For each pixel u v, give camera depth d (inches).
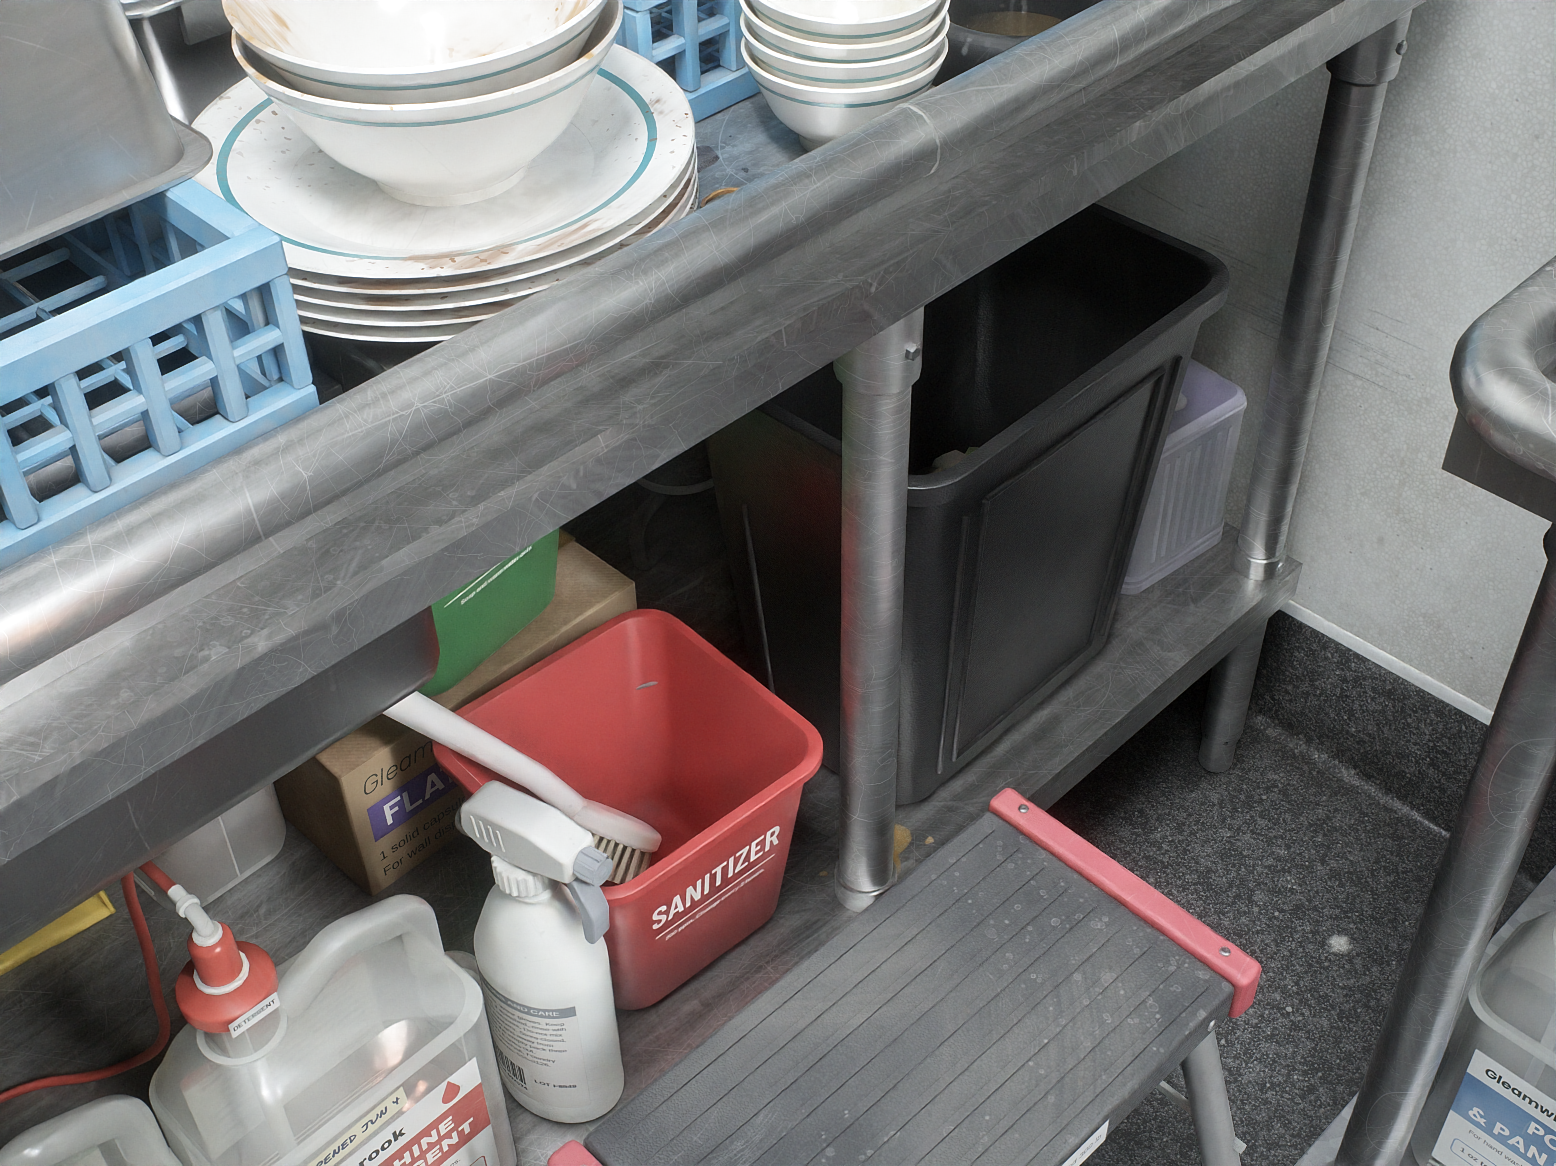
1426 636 66.37
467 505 32.10
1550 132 53.45
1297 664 71.43
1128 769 72.73
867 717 49.00
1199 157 63.17
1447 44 54.44
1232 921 67.09
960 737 56.68
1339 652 69.48
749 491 52.05
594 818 52.92
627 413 34.00
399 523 31.77
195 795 36.16
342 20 37.17
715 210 34.08
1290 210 61.49
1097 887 45.32
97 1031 52.02
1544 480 32.30
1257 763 72.82
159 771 35.16
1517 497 32.89
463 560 32.75
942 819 57.20
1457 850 41.75
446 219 36.06
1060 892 45.08
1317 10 45.97
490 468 32.86
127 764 29.31
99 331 29.79
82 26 30.90
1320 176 54.79
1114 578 59.28
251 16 34.80
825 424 57.43
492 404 31.20
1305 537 68.28
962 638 52.65
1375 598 67.25
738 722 52.62
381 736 52.81
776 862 51.80
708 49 43.96
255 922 54.77
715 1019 51.88
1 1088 50.69
